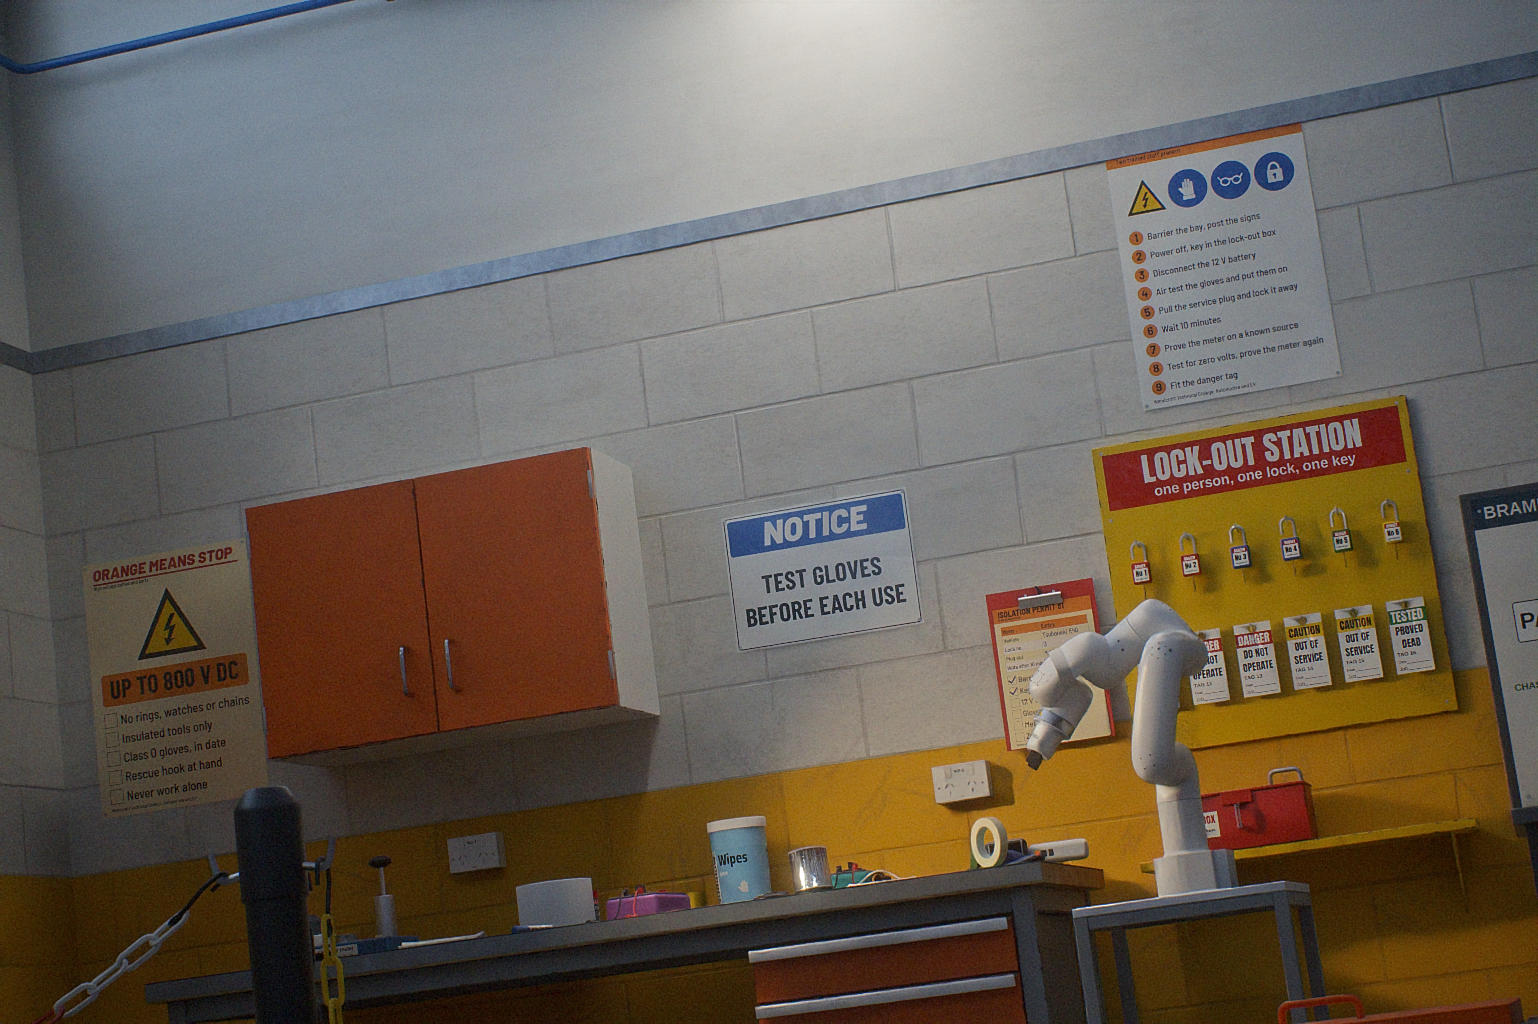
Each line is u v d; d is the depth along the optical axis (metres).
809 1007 5.167
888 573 6.053
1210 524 5.870
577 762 6.181
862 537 6.079
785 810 6.041
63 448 6.631
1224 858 5.049
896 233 6.158
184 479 6.535
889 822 5.977
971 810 5.933
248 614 6.442
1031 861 5.096
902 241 6.151
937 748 5.971
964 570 6.010
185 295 6.602
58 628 6.568
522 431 6.327
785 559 6.119
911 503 6.062
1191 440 5.906
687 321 6.259
